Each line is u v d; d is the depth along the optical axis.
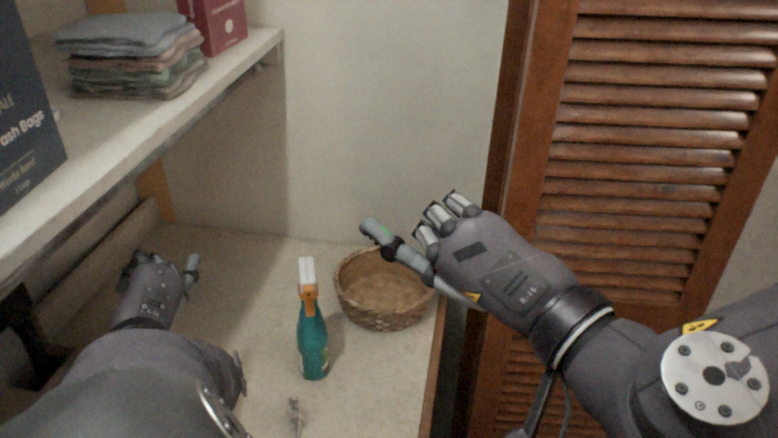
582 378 0.359
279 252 1.257
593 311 0.375
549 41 0.738
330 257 1.245
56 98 0.739
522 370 1.096
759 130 0.784
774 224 1.079
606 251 0.927
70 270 1.127
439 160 1.132
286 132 1.160
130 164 0.618
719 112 0.789
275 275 1.190
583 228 0.914
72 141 0.636
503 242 0.407
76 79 0.729
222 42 0.904
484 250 0.407
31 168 0.543
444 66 1.024
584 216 0.897
